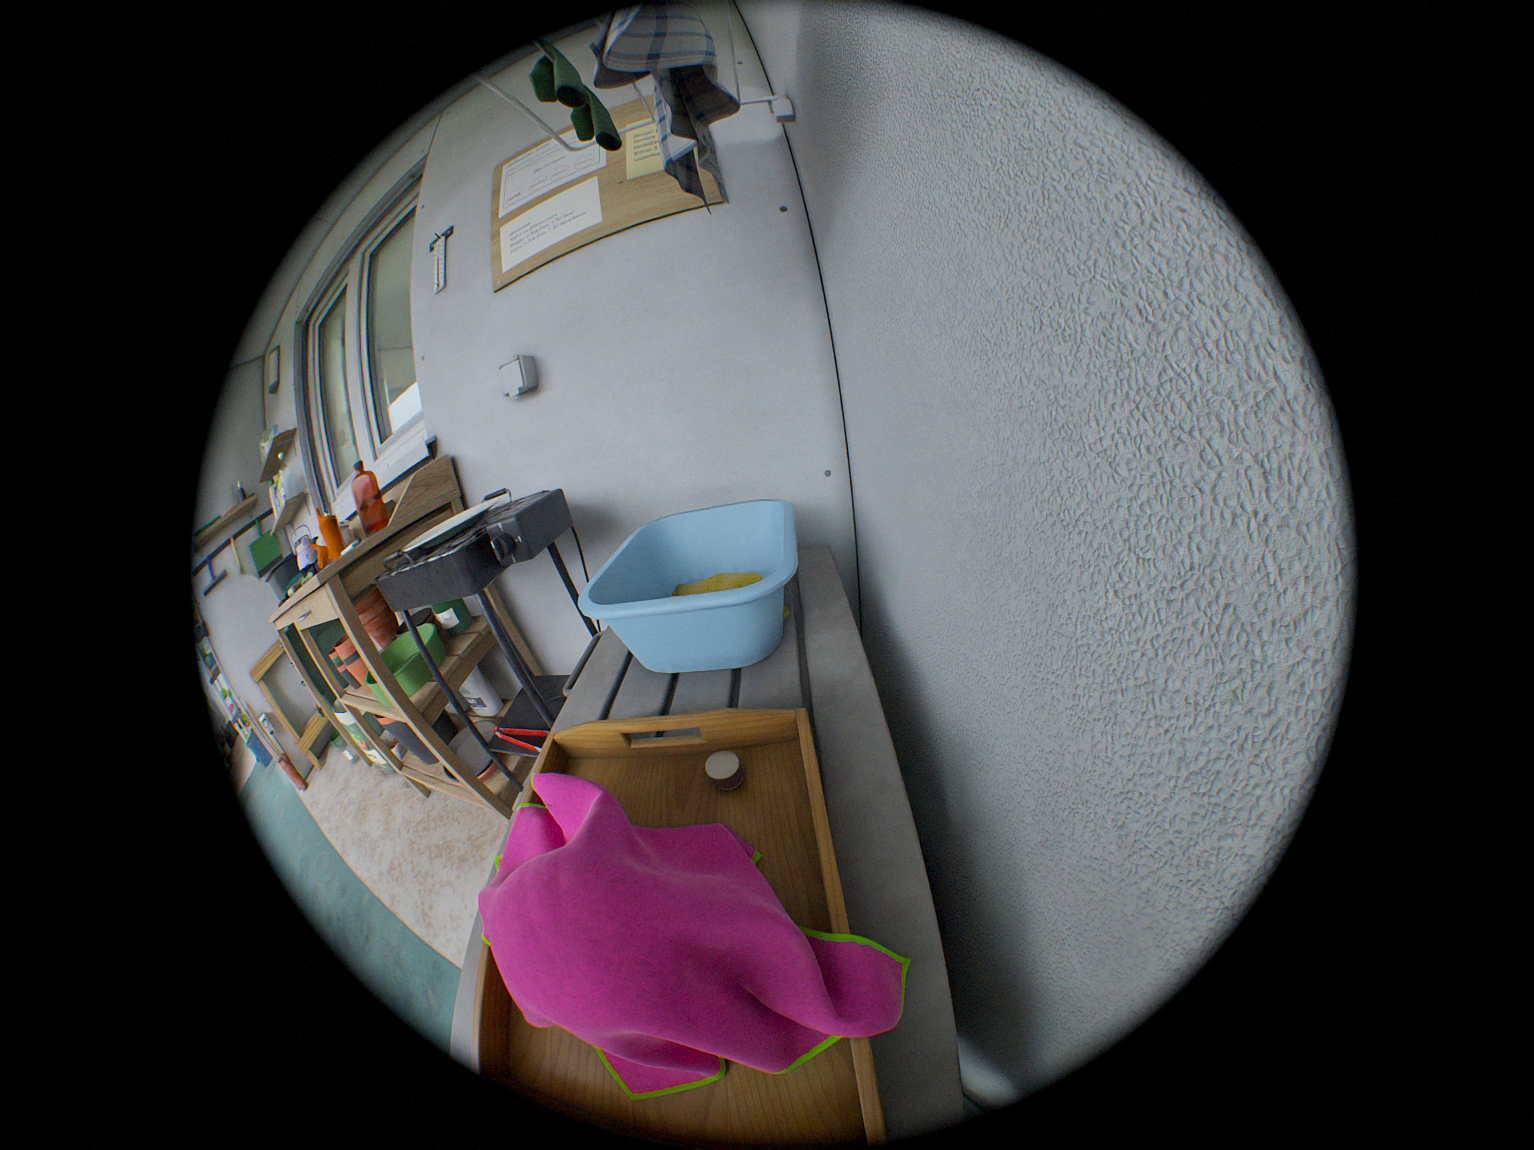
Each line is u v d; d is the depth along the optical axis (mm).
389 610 694
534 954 72
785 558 427
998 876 196
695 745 335
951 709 336
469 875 514
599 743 330
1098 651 124
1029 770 182
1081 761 129
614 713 415
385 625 672
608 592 485
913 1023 88
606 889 118
